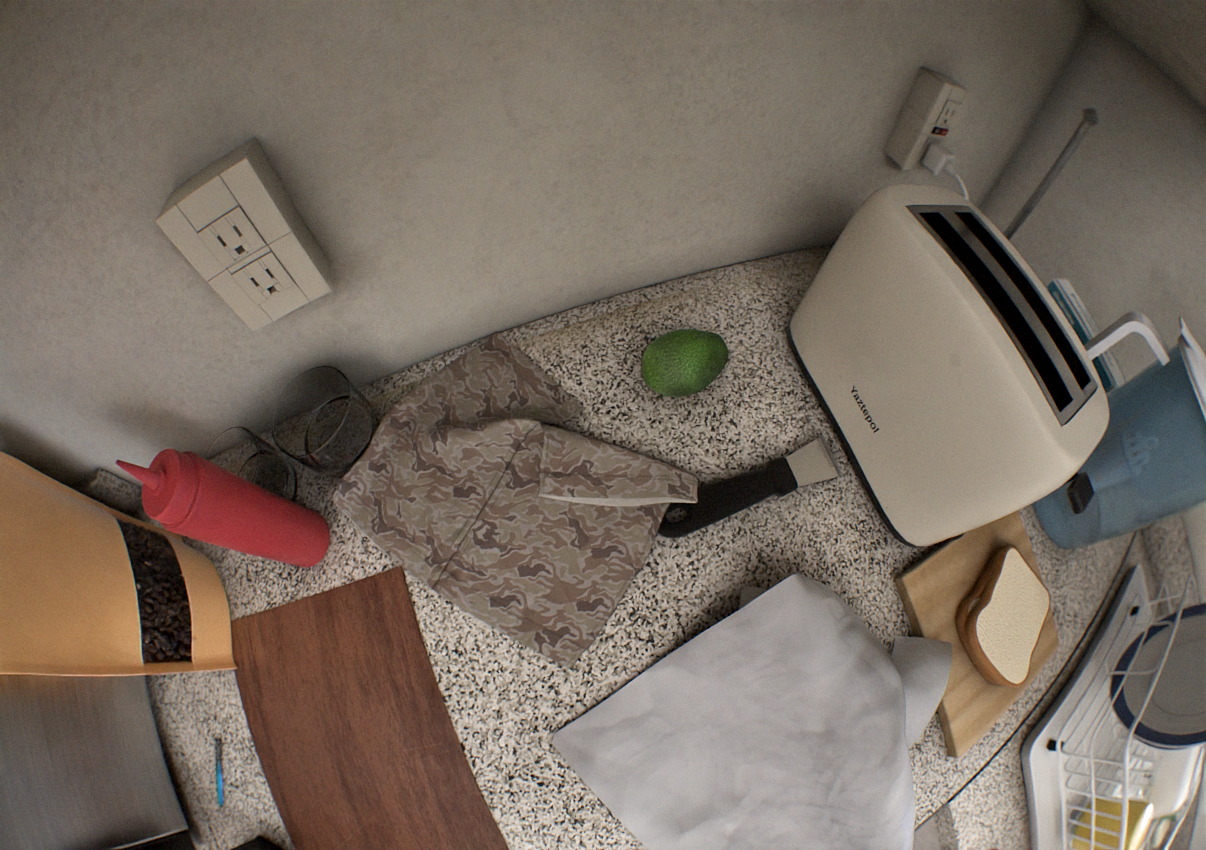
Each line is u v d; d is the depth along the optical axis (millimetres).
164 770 199
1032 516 316
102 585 163
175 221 139
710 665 269
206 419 312
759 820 230
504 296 368
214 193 143
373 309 315
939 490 246
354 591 308
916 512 276
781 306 418
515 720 273
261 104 137
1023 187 370
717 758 255
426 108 191
